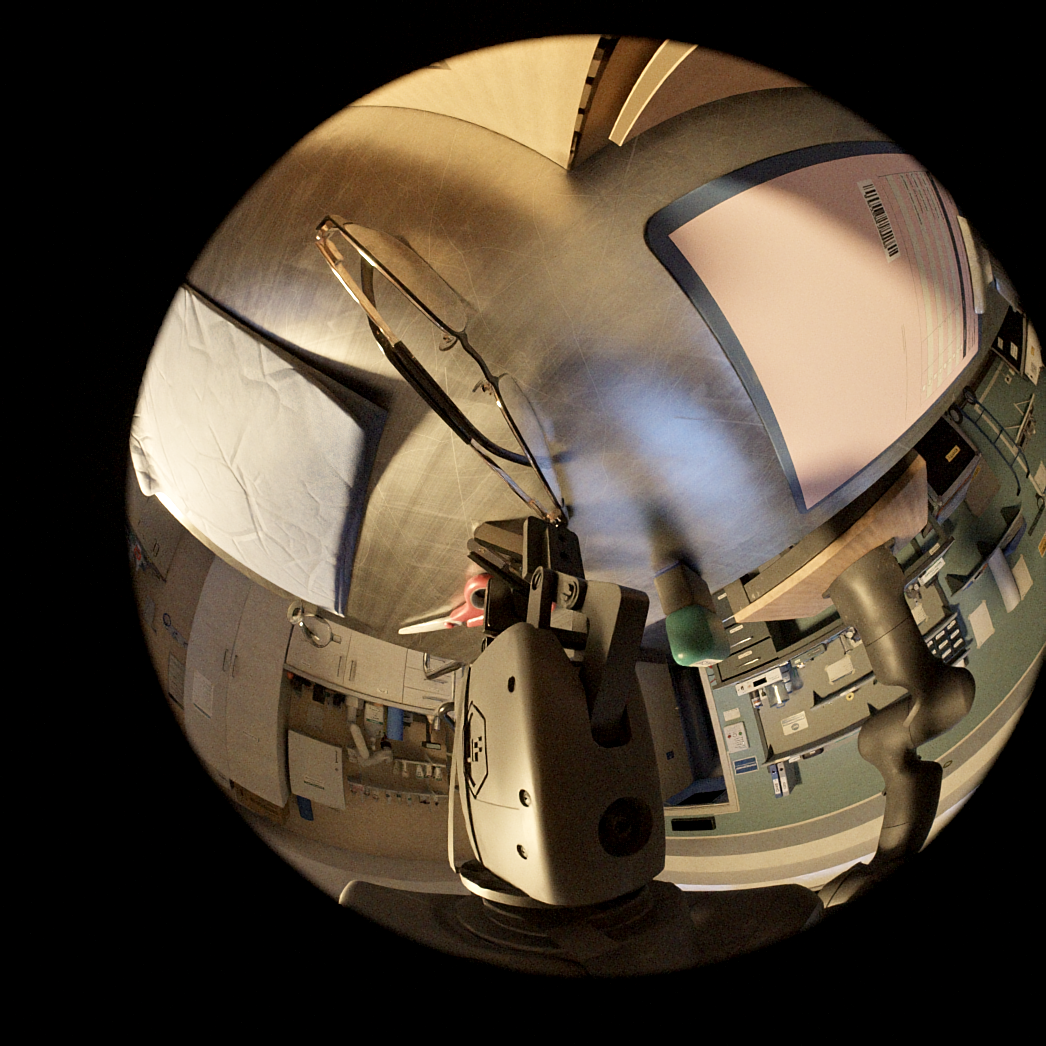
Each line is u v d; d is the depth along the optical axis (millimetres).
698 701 4680
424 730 1786
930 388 108
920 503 275
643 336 99
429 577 197
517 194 53
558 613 264
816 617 1856
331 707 1221
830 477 168
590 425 126
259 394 66
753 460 153
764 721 1712
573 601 99
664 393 118
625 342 100
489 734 71
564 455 136
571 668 79
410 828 966
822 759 1181
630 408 122
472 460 130
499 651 87
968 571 845
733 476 160
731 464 153
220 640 528
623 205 60
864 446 148
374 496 134
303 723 977
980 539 792
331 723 1190
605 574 220
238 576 876
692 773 3783
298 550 150
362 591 206
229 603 724
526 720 62
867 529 282
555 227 65
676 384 115
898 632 259
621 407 121
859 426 135
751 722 1810
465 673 110
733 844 1032
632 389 115
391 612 239
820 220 51
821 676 1569
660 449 140
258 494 105
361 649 1464
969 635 652
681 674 5016
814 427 134
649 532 188
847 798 775
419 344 86
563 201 58
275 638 965
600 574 219
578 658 113
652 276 81
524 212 59
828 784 993
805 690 1609
